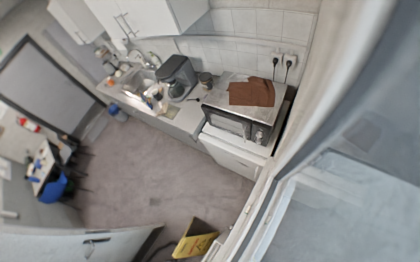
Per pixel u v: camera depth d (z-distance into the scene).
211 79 1.197
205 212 1.629
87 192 2.217
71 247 0.638
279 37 0.738
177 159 2.066
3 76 1.378
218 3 0.745
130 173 2.165
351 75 0.122
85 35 1.251
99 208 2.005
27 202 1.368
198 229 1.551
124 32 0.823
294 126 0.428
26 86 1.753
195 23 0.947
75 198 2.227
